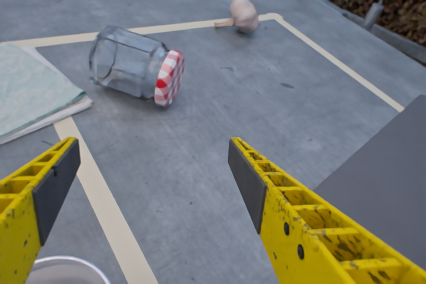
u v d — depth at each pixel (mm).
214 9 556
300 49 520
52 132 291
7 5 422
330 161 345
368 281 65
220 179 295
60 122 301
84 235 231
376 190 326
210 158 310
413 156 379
